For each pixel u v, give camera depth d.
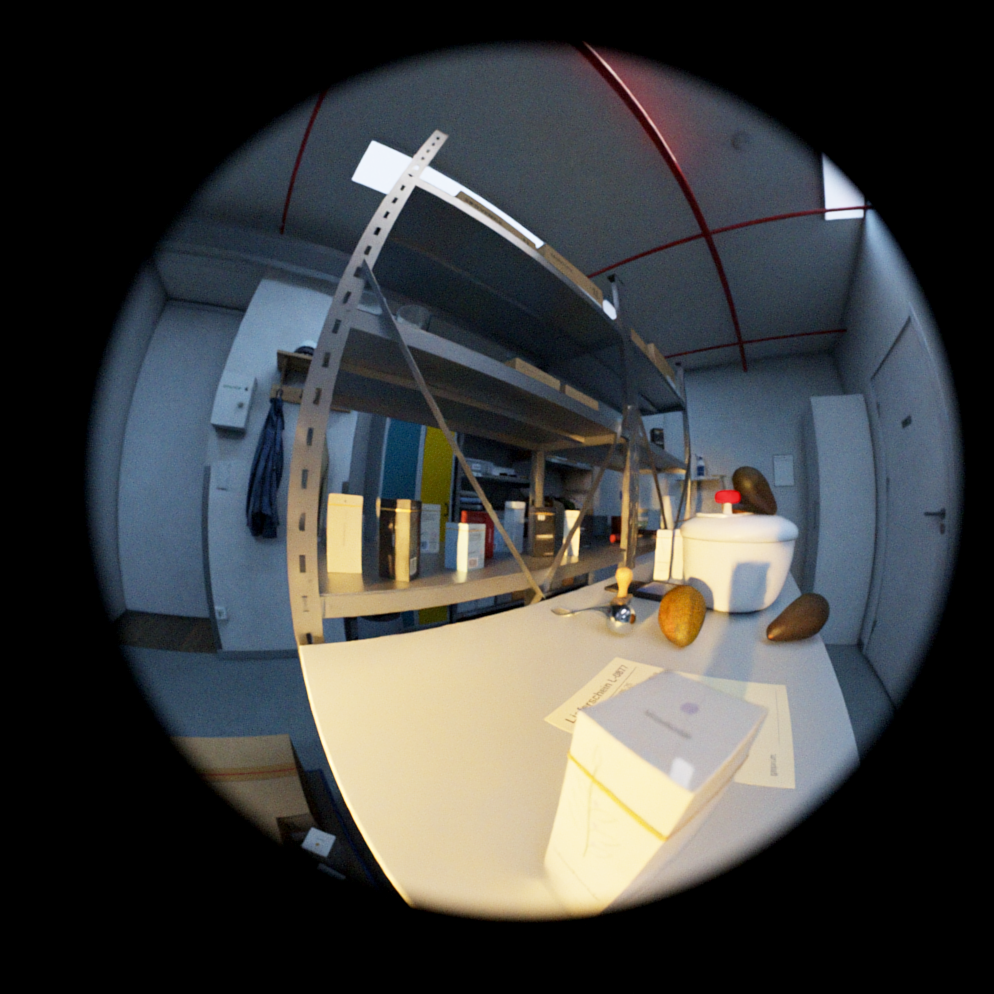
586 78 0.341
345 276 0.287
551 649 0.330
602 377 1.327
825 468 1.426
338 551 0.381
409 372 0.530
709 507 2.618
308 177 0.654
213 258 0.734
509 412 0.769
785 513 2.028
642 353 1.032
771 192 0.603
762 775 0.077
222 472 1.015
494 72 0.329
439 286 0.721
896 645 0.493
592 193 0.996
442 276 0.677
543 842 0.069
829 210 0.441
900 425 0.700
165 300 0.736
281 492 1.295
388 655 0.270
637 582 0.654
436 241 0.539
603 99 0.434
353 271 0.294
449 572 0.484
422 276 0.668
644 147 0.645
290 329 1.268
